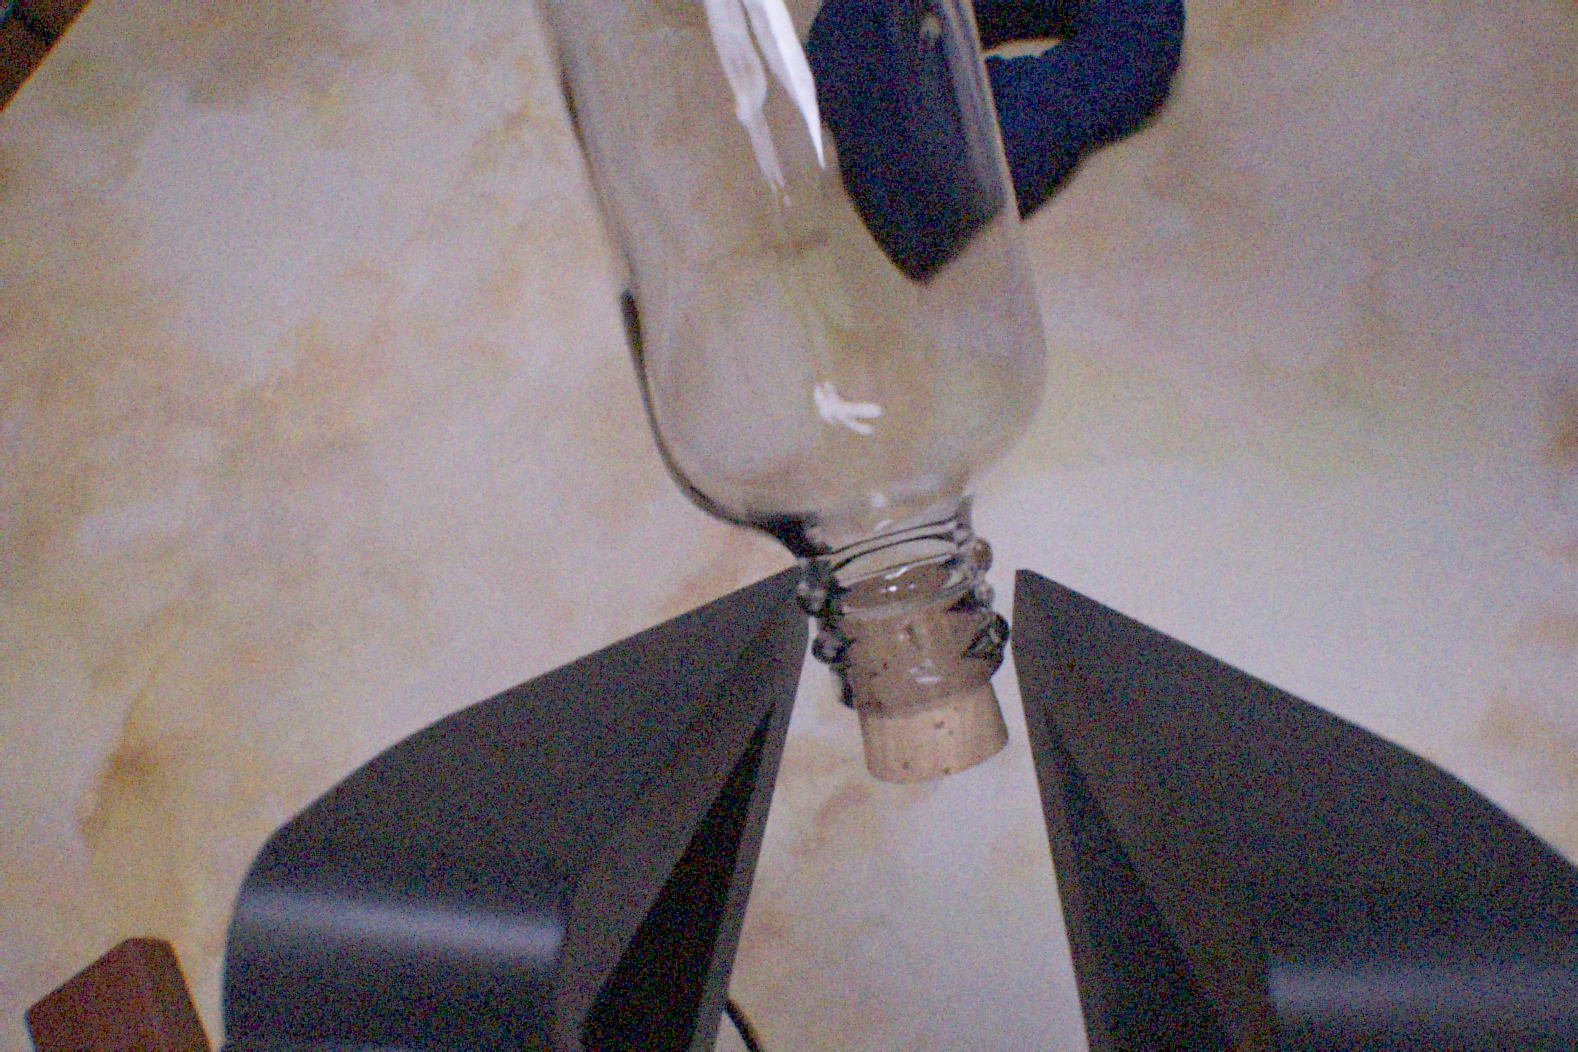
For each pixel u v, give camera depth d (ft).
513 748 0.298
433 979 0.236
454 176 1.551
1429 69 1.309
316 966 0.238
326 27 1.682
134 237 1.636
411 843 0.251
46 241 1.669
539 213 1.504
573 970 0.243
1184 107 1.358
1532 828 1.063
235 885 1.309
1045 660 0.414
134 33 1.761
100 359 1.582
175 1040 1.214
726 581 1.298
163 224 1.632
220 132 1.663
